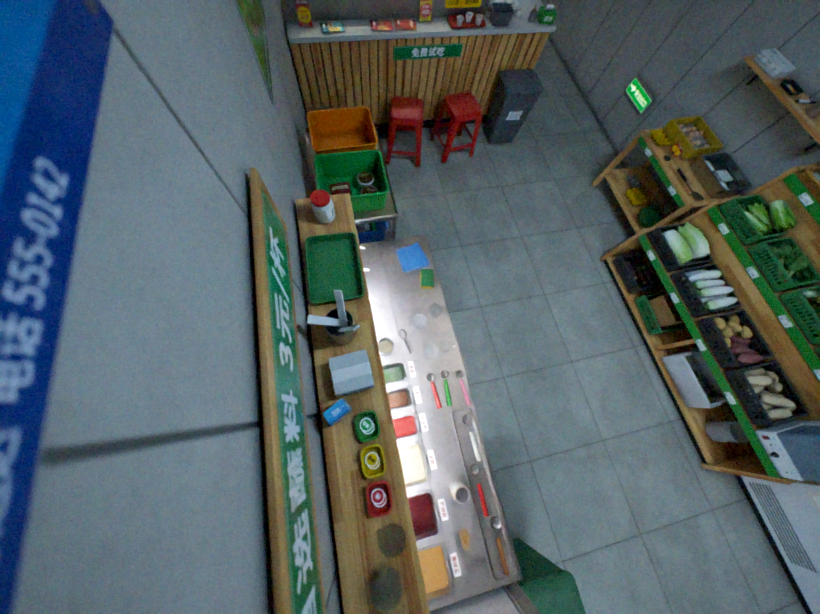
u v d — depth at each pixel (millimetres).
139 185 291
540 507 1953
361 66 2361
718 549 1951
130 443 235
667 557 1912
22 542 148
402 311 1443
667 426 2202
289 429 531
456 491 1095
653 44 2632
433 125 3061
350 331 804
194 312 346
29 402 162
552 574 1412
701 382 2243
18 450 153
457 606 1111
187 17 478
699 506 2032
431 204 2733
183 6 470
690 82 2417
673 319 2207
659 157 2302
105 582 191
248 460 412
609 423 2176
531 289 2510
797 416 1734
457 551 1127
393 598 751
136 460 231
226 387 388
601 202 2905
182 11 463
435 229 2642
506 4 2291
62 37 226
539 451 2072
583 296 2526
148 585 221
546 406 2183
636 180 2777
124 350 238
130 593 206
